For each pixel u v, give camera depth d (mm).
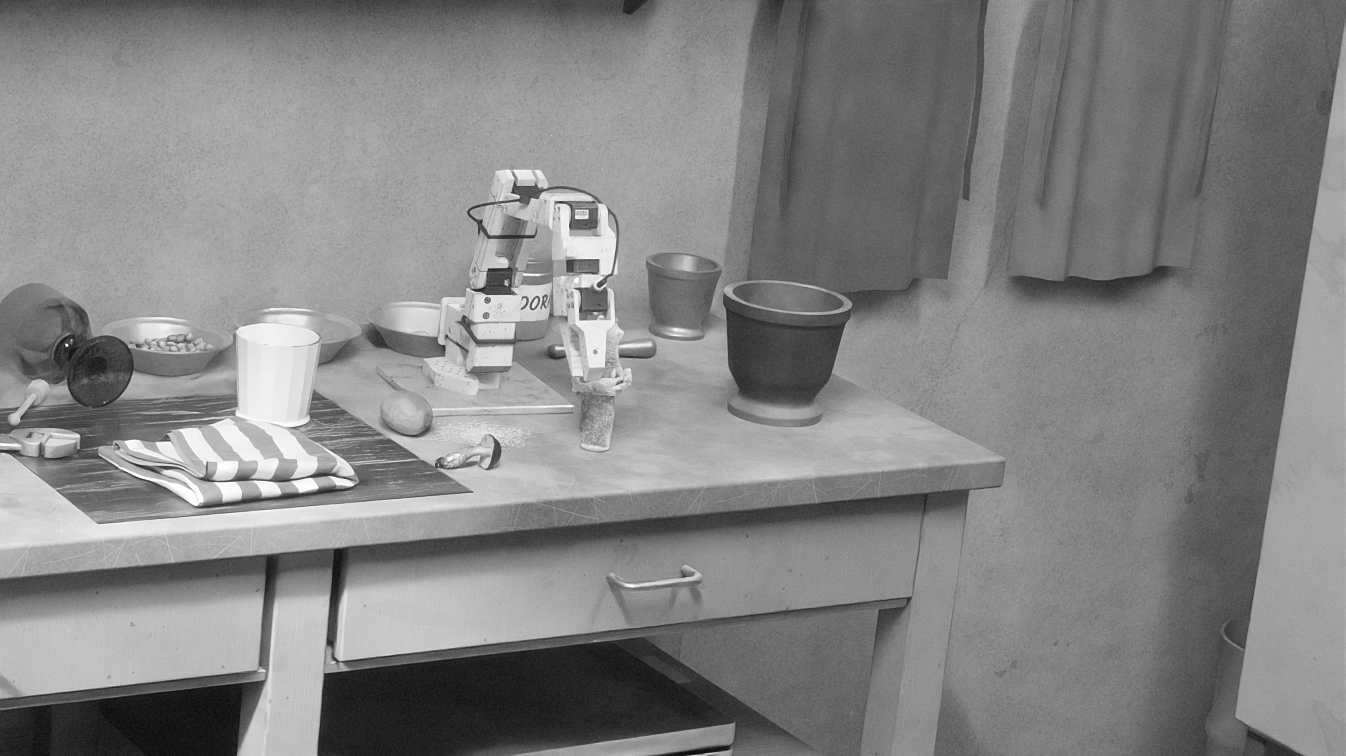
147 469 3252
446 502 3276
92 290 3694
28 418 3390
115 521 3113
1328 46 4578
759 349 3627
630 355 3855
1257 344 4662
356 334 3707
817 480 3501
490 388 3643
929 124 4186
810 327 3610
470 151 3901
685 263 4005
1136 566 4657
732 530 3494
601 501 3361
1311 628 4339
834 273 4180
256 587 3207
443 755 3614
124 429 3389
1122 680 4704
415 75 3834
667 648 4152
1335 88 4249
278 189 3781
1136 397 4569
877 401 3793
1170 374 4590
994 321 4396
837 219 4160
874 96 4122
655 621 3474
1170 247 4473
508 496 3315
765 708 4372
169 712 3728
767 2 4065
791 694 4389
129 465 3251
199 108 3701
